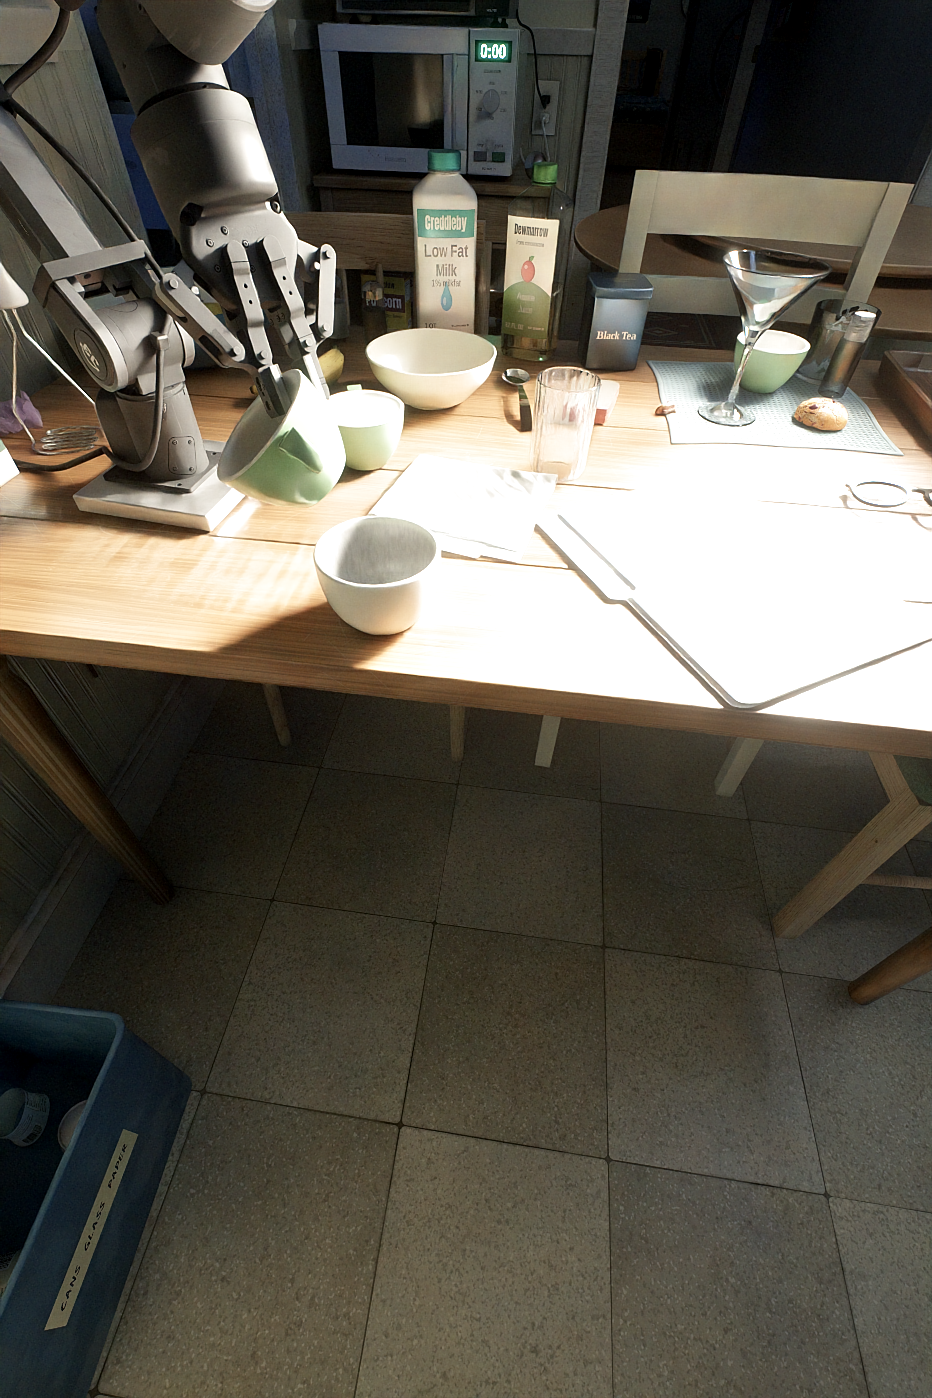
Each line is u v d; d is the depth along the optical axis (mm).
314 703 1451
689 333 3300
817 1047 975
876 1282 791
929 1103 926
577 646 498
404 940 1077
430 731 1399
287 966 1044
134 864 994
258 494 426
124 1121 734
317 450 384
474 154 1564
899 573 576
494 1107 912
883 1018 1006
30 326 833
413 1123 897
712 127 6089
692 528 613
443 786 1298
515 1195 844
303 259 428
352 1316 762
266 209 400
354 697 1466
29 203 496
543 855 1194
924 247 1263
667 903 1132
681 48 5759
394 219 1015
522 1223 824
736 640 498
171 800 1262
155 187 371
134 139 361
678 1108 916
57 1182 611
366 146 1585
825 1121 908
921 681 478
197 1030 975
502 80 1462
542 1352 744
